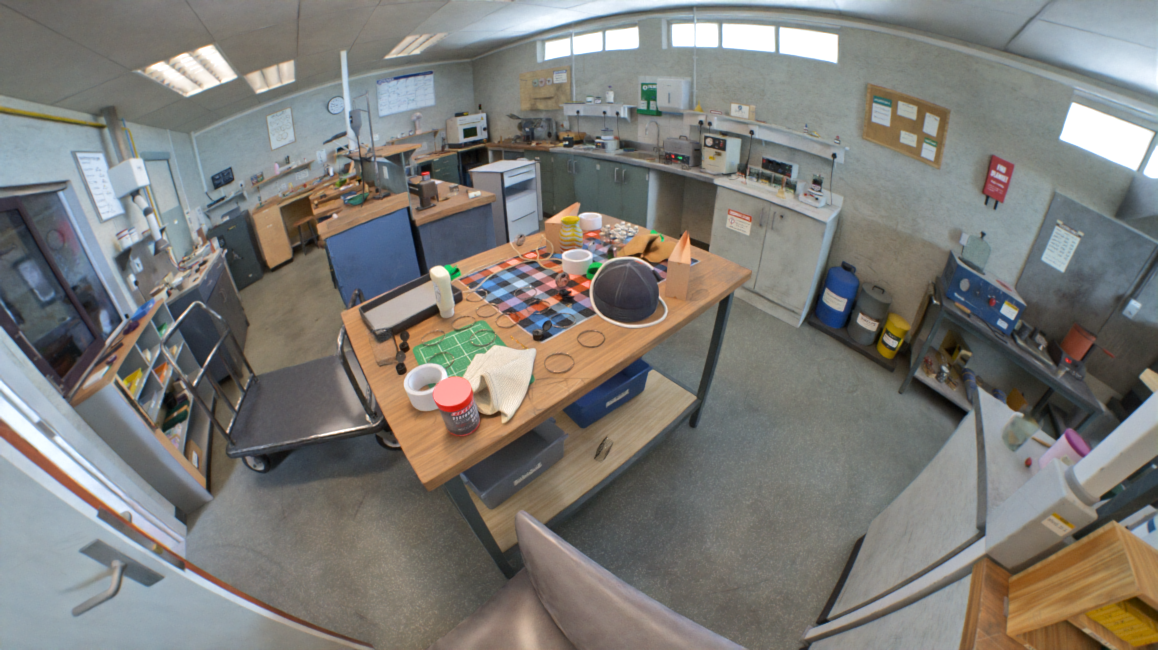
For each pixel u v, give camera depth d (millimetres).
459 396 642
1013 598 179
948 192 1367
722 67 2295
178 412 1211
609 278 969
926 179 1475
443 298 964
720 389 1962
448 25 2488
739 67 2186
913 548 587
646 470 1573
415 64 4117
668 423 1538
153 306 1139
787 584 1035
